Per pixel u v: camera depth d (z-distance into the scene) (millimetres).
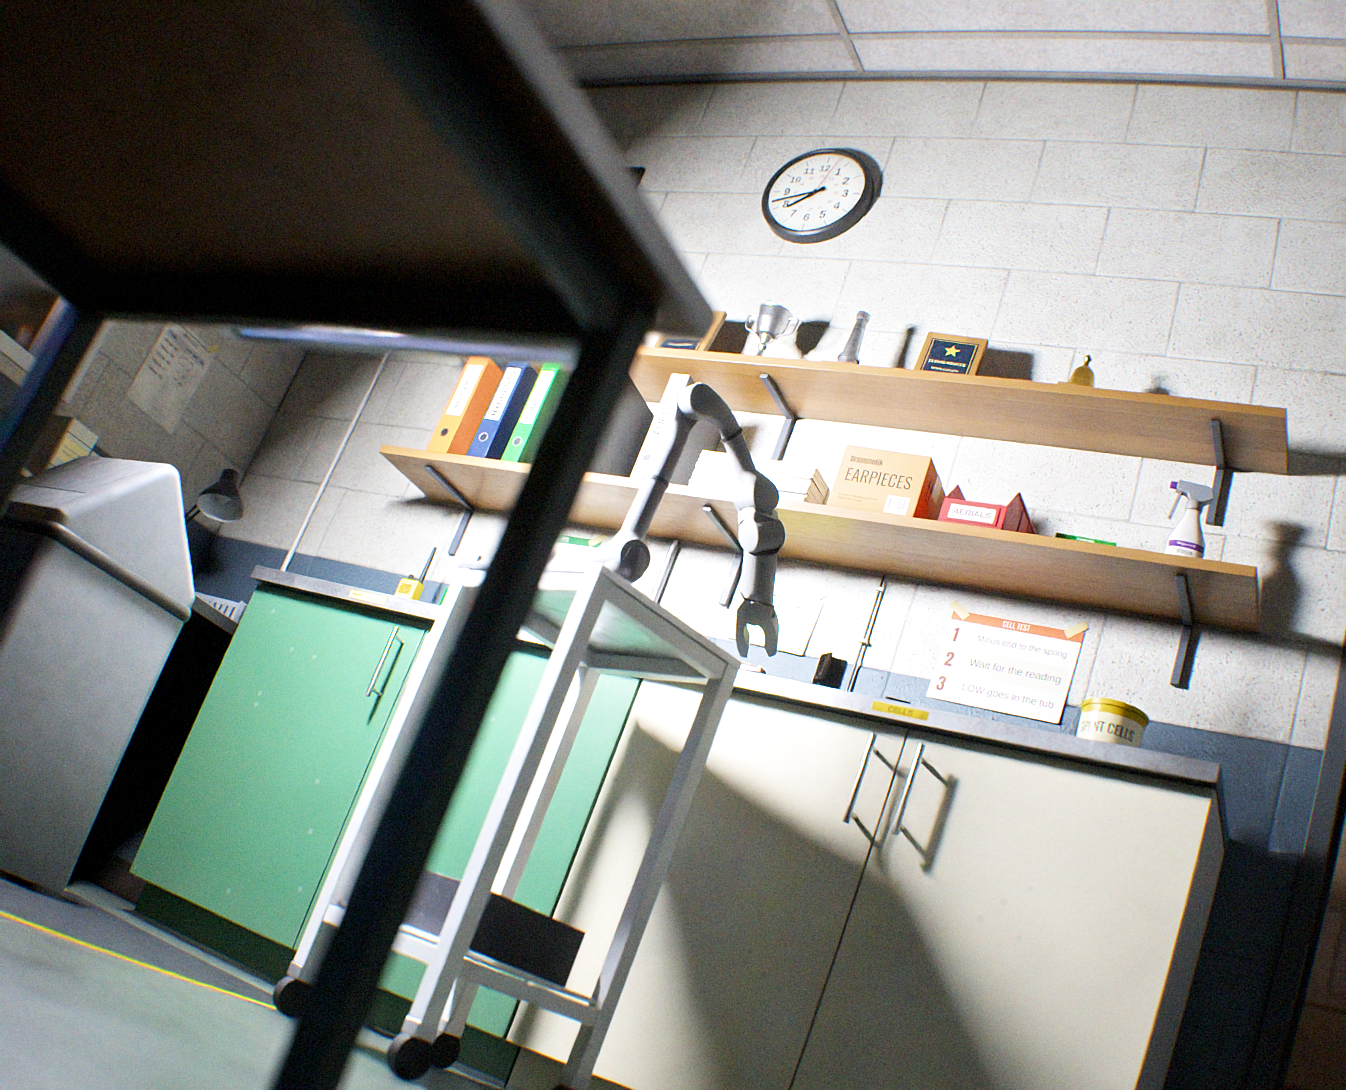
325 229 1162
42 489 2508
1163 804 2208
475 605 987
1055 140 3542
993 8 3498
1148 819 2206
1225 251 3167
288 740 3024
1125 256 3277
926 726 2428
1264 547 2788
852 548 3059
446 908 2136
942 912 2274
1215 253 3176
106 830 3711
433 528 3746
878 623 3077
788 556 3237
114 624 2464
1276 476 2850
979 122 3673
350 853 2260
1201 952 2457
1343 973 14262
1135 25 3357
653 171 4089
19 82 1093
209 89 1010
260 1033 1734
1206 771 2176
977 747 2392
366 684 3011
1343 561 2699
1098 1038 2067
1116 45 3447
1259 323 3039
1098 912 2166
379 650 3042
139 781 3748
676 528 3327
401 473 3898
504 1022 2490
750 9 3838
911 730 2458
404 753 950
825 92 3966
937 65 3780
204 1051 1328
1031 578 2864
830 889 2374
